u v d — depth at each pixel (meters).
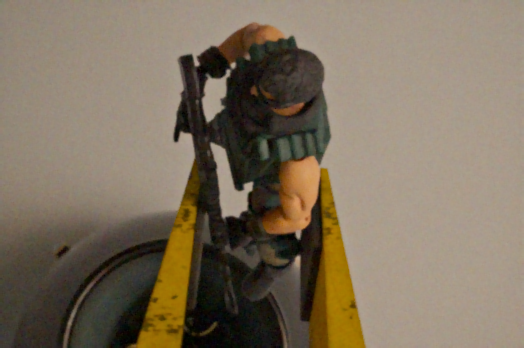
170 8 0.718
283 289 0.587
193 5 0.719
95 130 0.704
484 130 0.718
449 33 0.726
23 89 0.705
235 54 0.279
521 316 0.702
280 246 0.298
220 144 0.319
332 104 0.715
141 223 0.603
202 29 0.717
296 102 0.250
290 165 0.260
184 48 0.715
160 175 0.702
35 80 0.707
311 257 0.277
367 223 0.705
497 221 0.710
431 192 0.710
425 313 0.699
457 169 0.713
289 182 0.261
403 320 0.697
